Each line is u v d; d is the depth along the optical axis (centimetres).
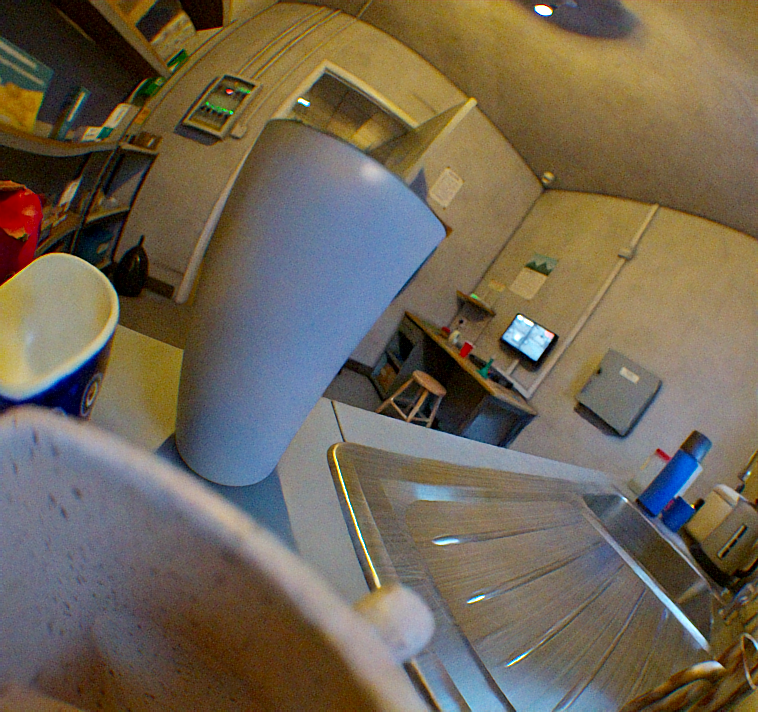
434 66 151.5
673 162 119.0
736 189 93.5
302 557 11.4
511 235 273.4
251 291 7.9
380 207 7.8
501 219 258.8
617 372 159.6
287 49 98.1
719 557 48.9
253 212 7.0
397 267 9.9
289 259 7.7
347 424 23.8
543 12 45.7
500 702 8.7
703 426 123.0
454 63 139.9
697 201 132.0
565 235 226.1
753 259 112.1
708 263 136.3
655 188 154.1
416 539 17.5
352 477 18.0
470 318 279.4
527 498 32.8
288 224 7.2
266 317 8.4
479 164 218.9
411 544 16.0
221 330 8.3
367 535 14.5
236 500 11.5
